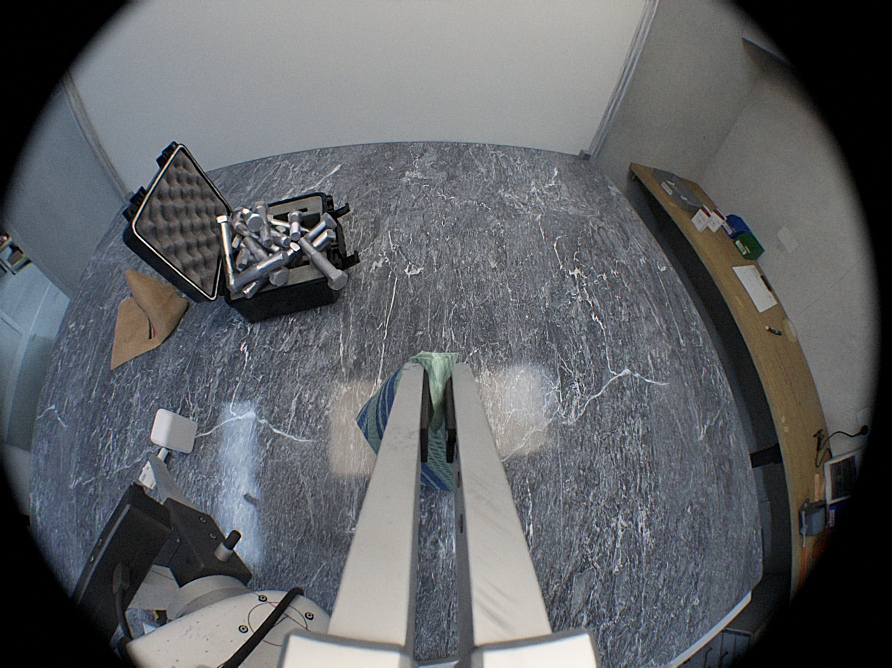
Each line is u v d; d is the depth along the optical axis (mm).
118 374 366
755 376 908
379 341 444
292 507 320
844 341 405
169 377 381
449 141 763
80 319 405
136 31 221
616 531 322
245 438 355
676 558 289
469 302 490
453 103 657
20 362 929
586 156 795
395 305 477
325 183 630
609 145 979
